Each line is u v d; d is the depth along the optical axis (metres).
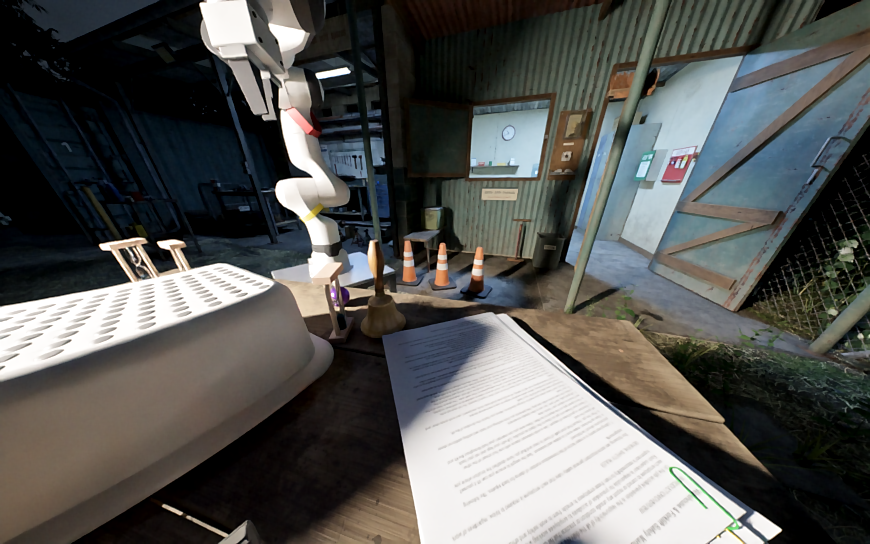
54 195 4.891
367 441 0.218
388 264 2.909
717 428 0.227
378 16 2.102
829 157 1.364
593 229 1.493
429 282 2.343
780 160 1.578
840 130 1.329
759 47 1.730
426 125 2.452
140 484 0.180
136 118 3.807
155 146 4.612
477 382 0.265
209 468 0.199
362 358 0.320
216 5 0.283
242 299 0.228
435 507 0.165
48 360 0.151
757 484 0.186
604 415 0.214
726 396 1.116
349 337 0.363
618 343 0.345
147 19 2.406
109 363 0.163
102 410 0.164
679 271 2.268
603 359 0.315
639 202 3.439
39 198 4.780
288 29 0.497
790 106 1.531
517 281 2.391
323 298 0.484
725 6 1.760
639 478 0.167
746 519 0.142
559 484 0.171
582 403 0.229
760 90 1.710
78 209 3.654
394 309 0.378
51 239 4.313
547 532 0.149
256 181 3.499
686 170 2.585
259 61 0.315
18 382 0.141
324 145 5.965
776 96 1.618
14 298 2.132
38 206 4.813
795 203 1.494
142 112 4.380
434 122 2.470
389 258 3.125
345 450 0.211
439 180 3.037
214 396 0.214
